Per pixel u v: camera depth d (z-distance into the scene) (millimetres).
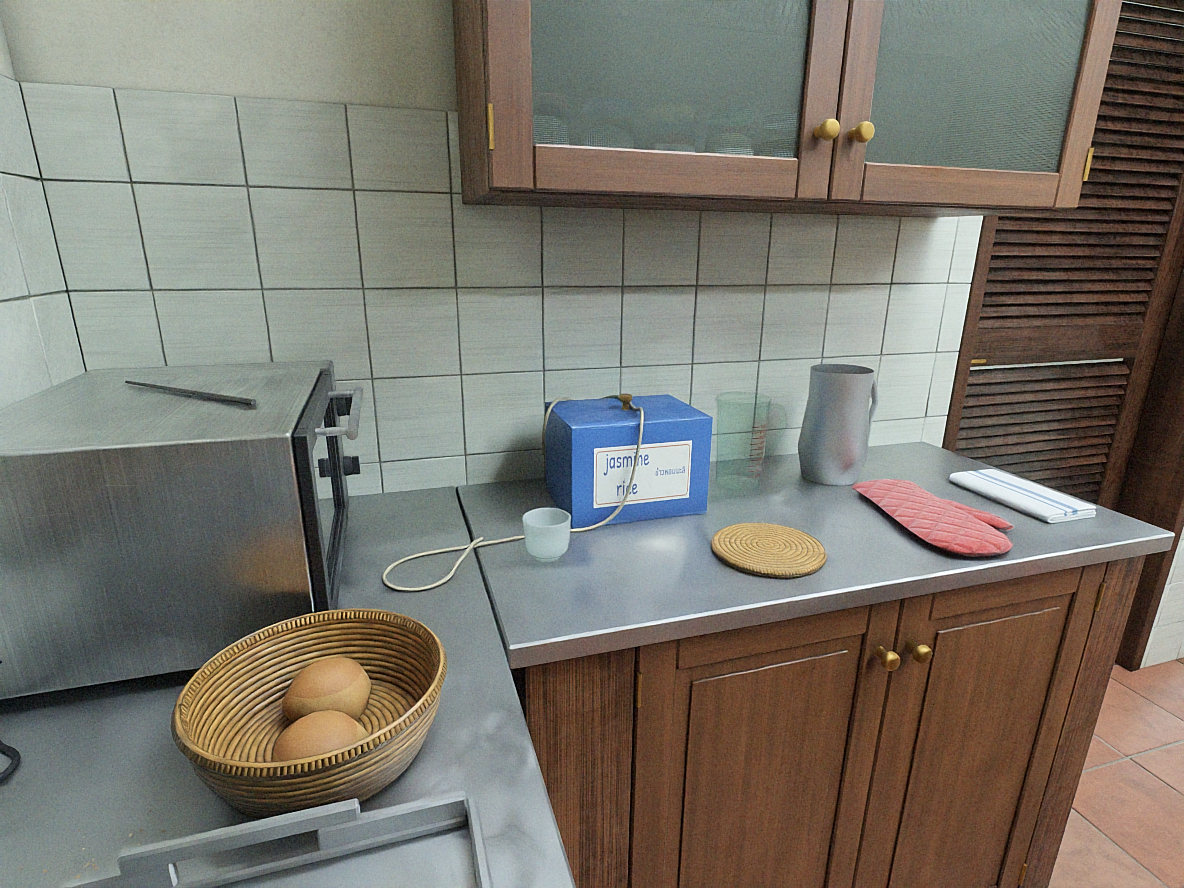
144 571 626
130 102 921
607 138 848
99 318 985
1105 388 1949
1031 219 1690
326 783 489
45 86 889
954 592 966
